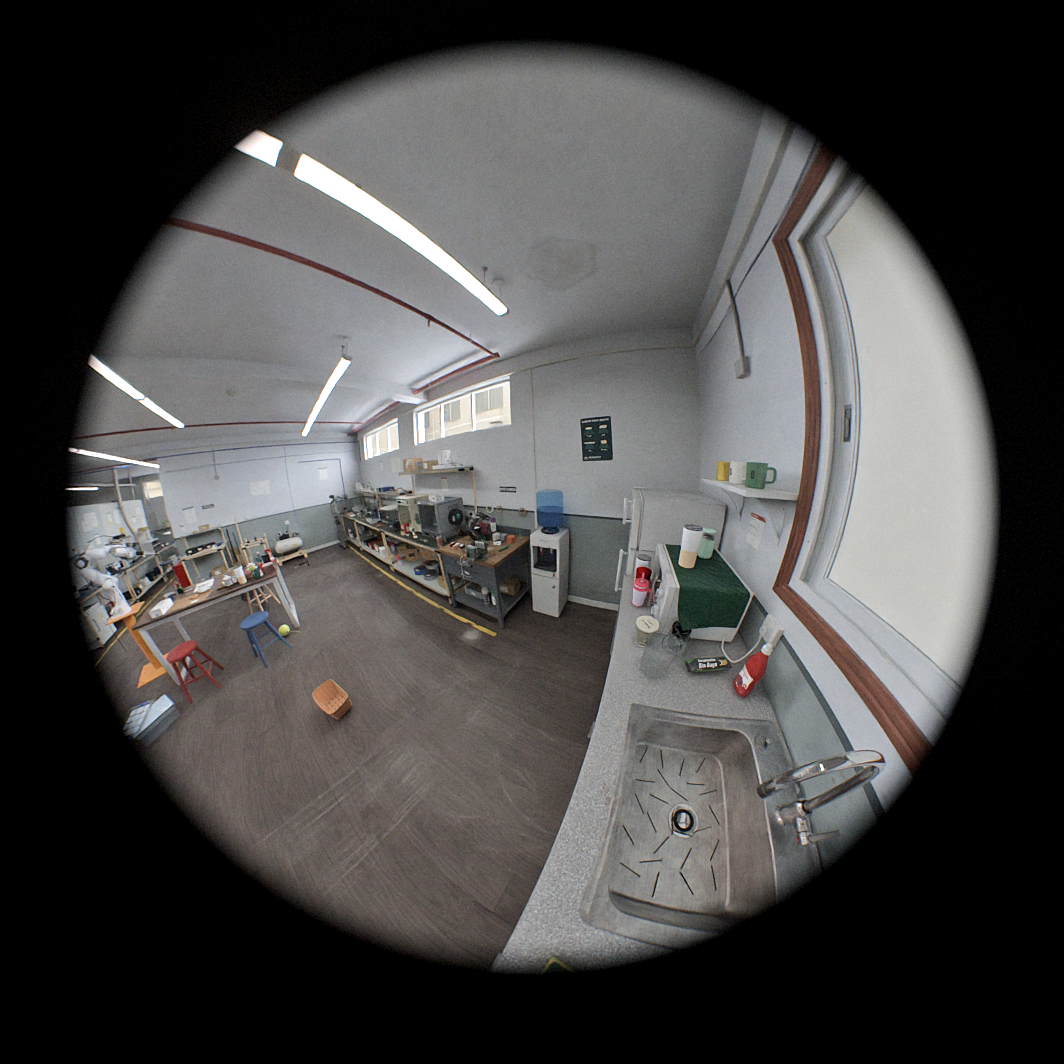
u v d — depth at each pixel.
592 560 2.081
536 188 0.343
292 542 2.906
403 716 0.916
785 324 0.310
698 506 0.990
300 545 3.072
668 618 0.681
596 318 1.280
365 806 0.339
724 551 0.921
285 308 0.548
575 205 0.413
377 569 2.974
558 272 0.836
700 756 0.311
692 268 0.623
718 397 0.971
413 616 1.983
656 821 0.183
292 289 0.465
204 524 1.431
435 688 1.183
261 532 2.452
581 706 1.068
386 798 0.415
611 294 0.989
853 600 0.182
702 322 0.905
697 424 1.365
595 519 1.977
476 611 2.152
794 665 0.278
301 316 0.671
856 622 0.157
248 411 1.398
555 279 0.895
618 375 1.568
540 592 2.048
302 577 2.400
